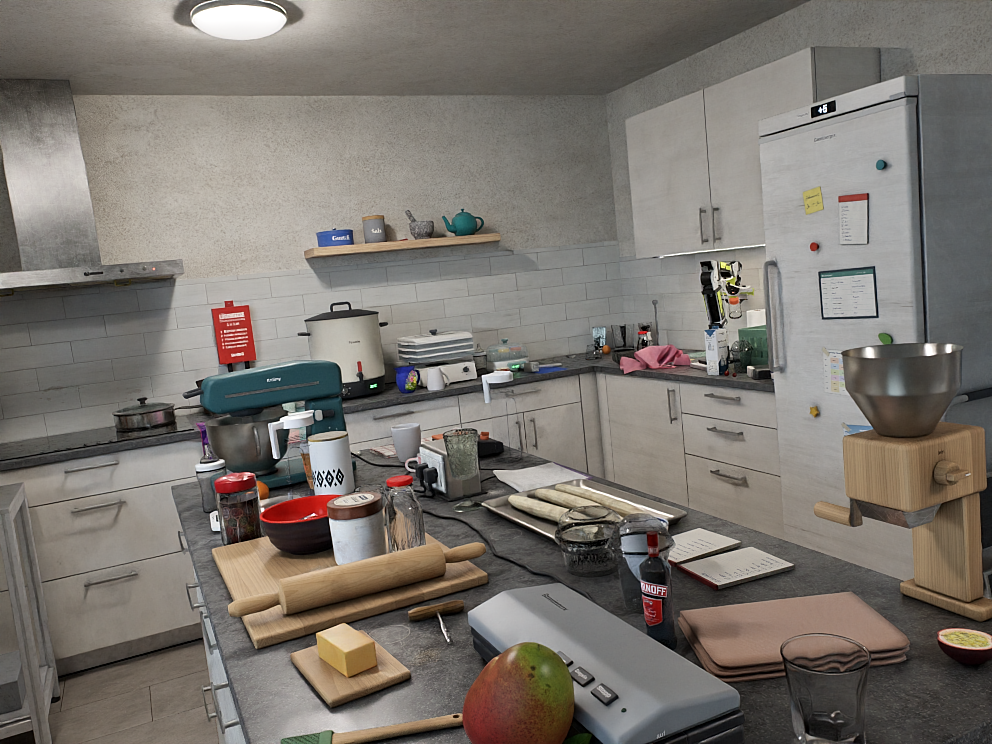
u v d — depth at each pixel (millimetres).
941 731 835
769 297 2874
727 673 967
